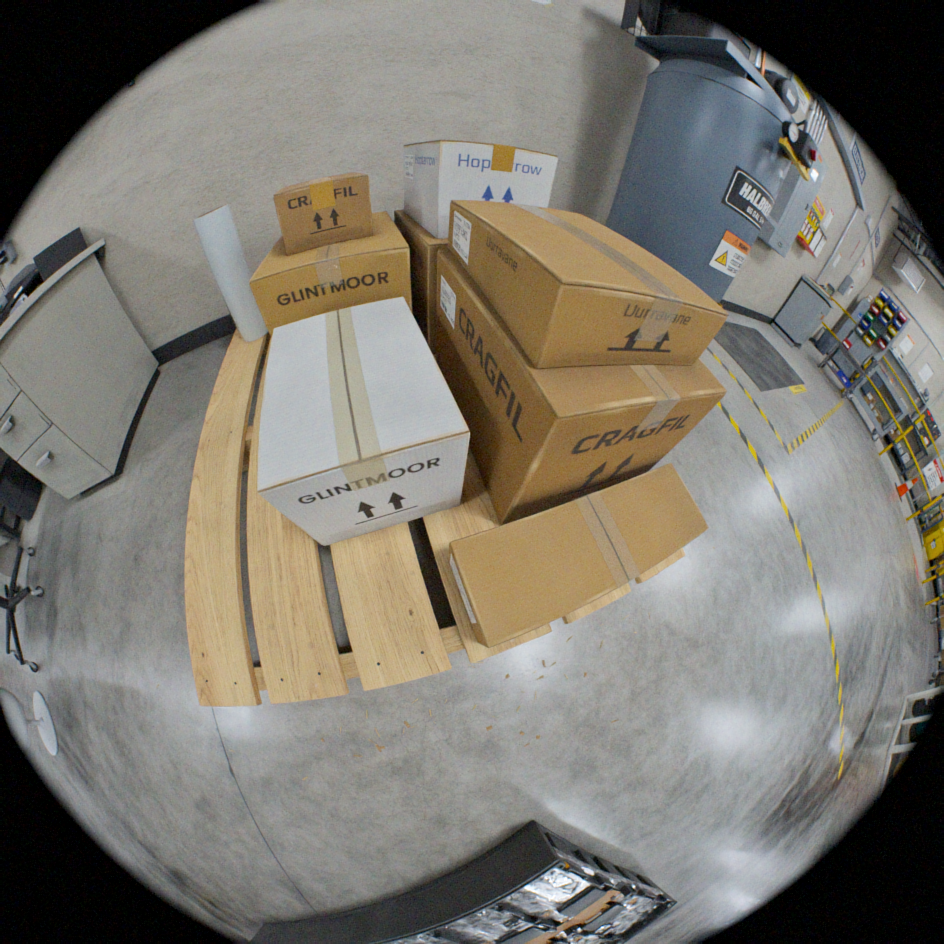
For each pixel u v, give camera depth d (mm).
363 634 406
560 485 418
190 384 834
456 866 255
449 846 289
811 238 913
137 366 694
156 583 484
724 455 849
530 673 507
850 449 1165
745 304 1791
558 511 415
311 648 383
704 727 414
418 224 557
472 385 472
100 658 312
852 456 1119
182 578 509
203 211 501
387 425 332
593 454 354
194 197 432
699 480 778
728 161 297
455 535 500
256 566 435
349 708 442
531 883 171
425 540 633
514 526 400
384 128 524
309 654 377
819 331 2615
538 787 376
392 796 351
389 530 495
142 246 438
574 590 360
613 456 385
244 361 698
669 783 346
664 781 352
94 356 435
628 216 703
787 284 1541
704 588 605
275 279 412
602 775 382
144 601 450
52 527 426
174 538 553
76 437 385
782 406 1141
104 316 443
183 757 275
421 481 397
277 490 290
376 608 428
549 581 364
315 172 594
